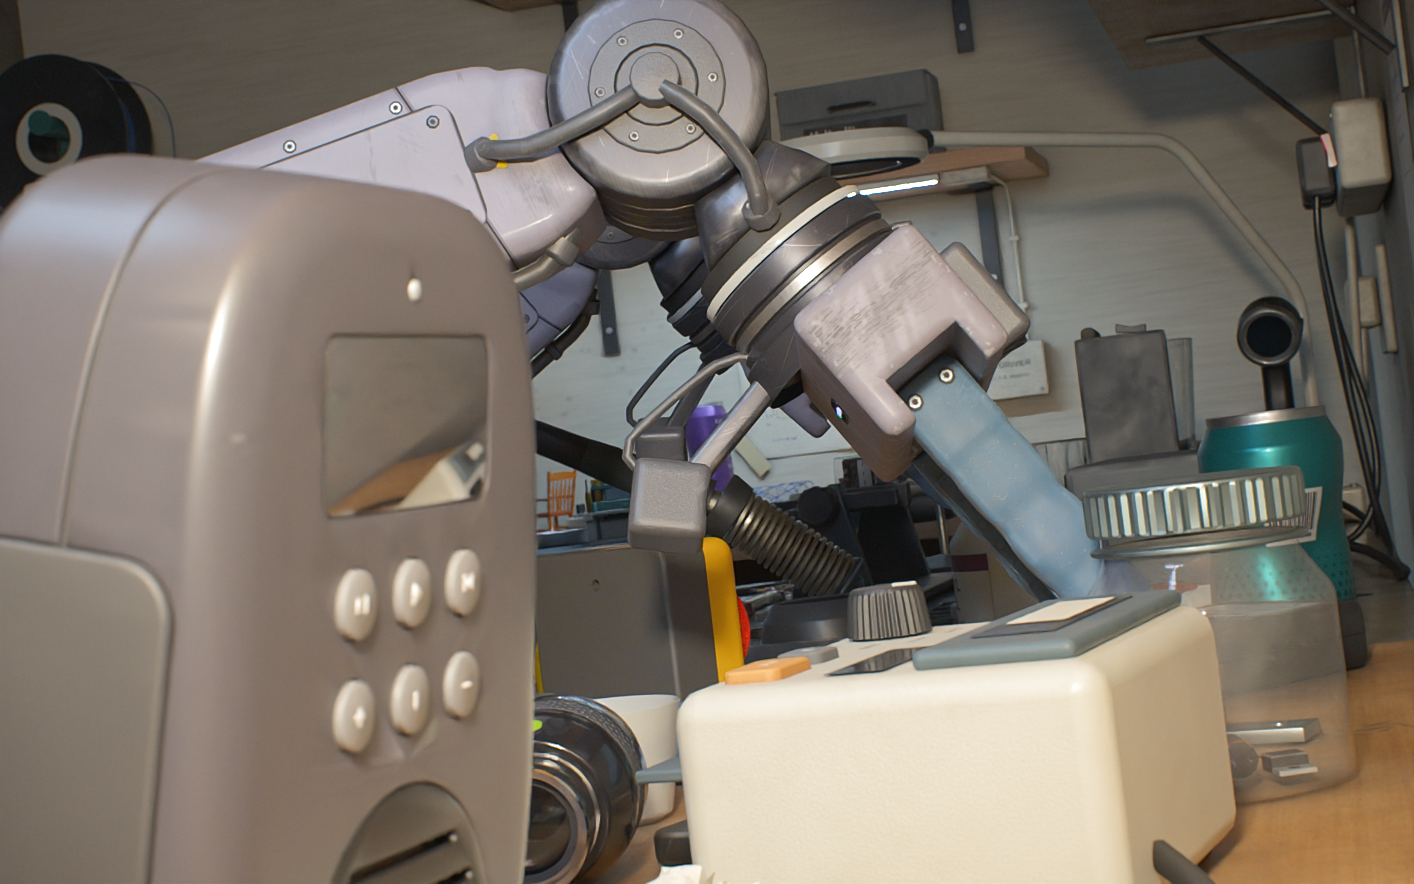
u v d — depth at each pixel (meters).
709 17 0.758
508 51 3.079
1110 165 2.901
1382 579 1.490
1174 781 0.513
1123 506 0.641
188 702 0.270
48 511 0.274
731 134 0.741
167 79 3.193
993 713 0.477
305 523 0.284
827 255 0.750
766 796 0.497
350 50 3.130
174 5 3.188
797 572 1.376
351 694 0.295
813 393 0.773
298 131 0.768
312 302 0.284
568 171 0.760
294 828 0.285
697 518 0.752
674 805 0.757
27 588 0.274
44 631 0.273
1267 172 2.857
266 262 0.277
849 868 0.490
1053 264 2.920
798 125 2.817
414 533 0.311
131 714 0.270
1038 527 0.707
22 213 0.287
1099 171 2.904
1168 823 0.504
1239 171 2.865
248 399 0.273
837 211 0.756
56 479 0.274
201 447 0.270
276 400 0.277
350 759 0.297
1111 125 2.900
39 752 0.274
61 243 0.283
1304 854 0.555
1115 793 0.472
